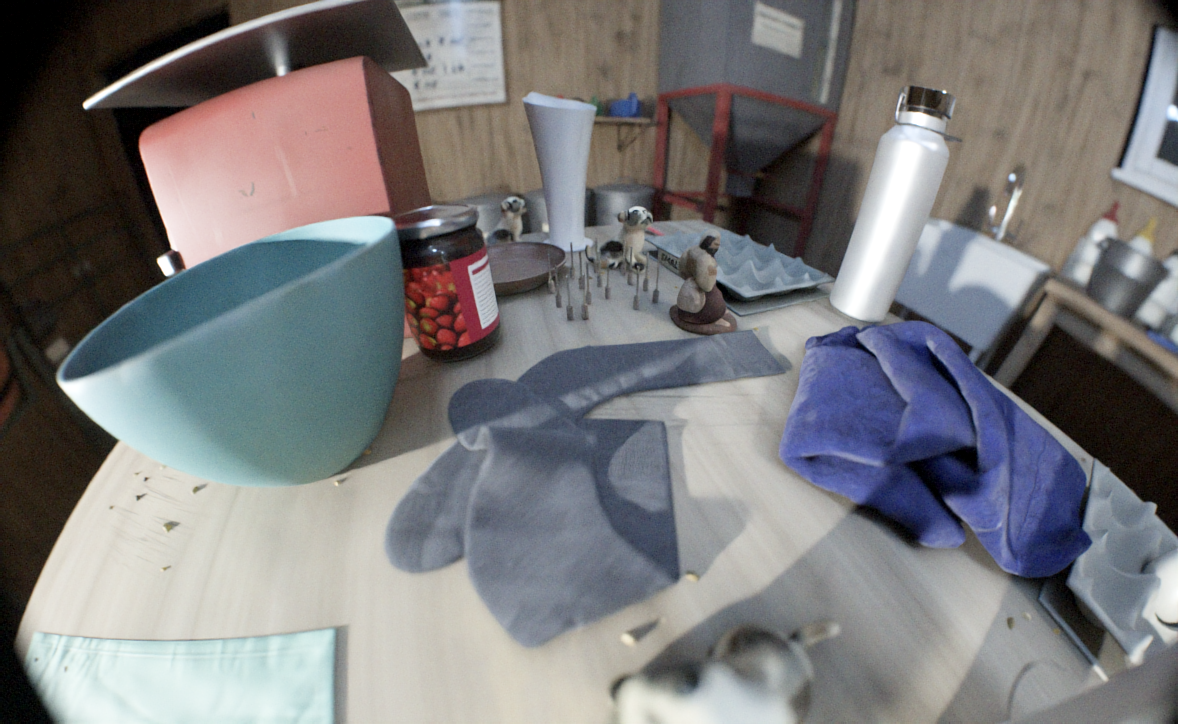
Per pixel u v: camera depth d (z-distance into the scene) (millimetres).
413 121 313
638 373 240
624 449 185
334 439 131
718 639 110
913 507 127
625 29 1486
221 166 143
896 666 91
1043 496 119
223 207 157
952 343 168
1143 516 83
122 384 50
